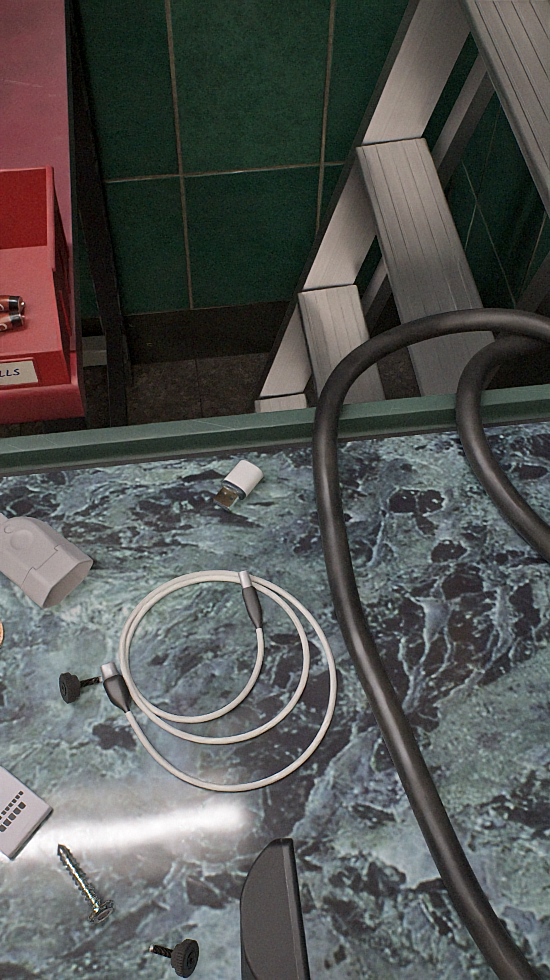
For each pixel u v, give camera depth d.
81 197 1.304
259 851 0.486
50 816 0.494
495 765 0.511
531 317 0.648
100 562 0.574
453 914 0.471
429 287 0.898
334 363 1.125
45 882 0.476
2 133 0.767
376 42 1.226
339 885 0.477
